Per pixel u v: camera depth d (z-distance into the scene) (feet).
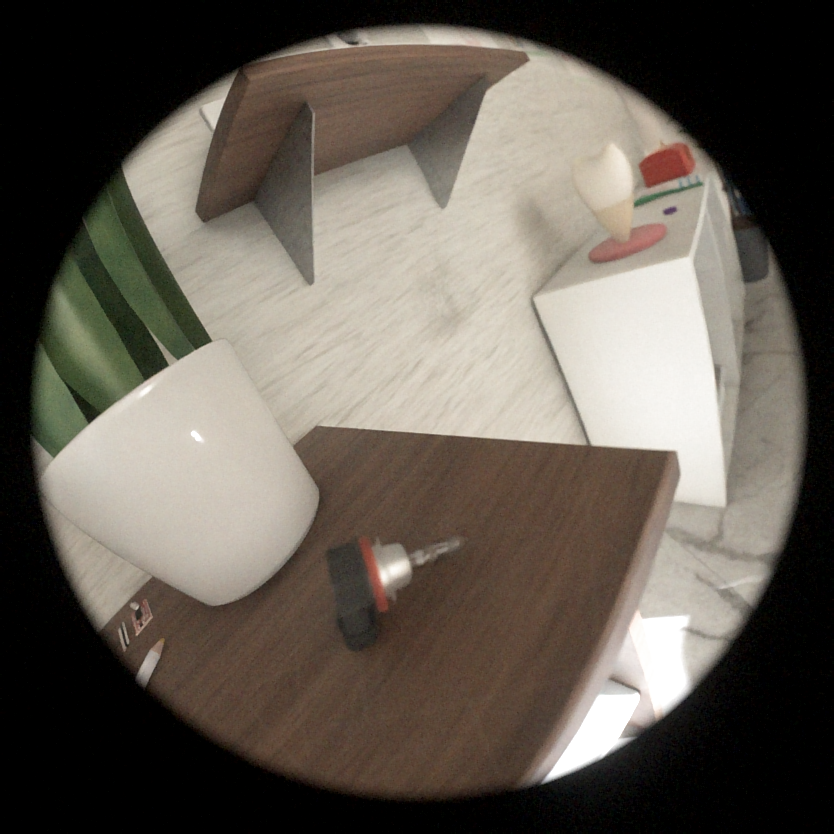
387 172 1.645
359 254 1.553
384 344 1.639
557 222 2.679
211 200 1.014
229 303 1.214
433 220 1.836
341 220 1.493
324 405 1.450
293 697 0.401
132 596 0.957
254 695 0.430
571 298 2.155
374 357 1.604
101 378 0.515
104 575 0.947
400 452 0.802
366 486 0.757
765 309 3.727
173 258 1.089
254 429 0.640
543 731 0.251
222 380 0.596
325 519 0.734
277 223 1.246
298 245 1.259
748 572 1.900
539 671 0.296
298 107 0.807
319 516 0.759
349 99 0.919
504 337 2.214
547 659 0.301
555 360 2.608
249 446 0.618
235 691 0.451
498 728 0.271
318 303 1.433
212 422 0.558
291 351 1.363
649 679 0.807
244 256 1.242
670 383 2.078
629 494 0.398
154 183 1.026
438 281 1.856
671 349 1.938
